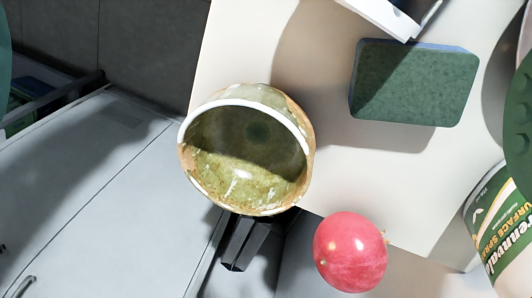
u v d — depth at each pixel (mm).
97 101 1227
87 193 841
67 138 987
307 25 228
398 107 216
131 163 1011
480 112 231
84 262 674
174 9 1118
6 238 624
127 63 1307
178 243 825
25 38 1355
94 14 1200
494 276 209
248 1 227
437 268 410
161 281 715
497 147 244
